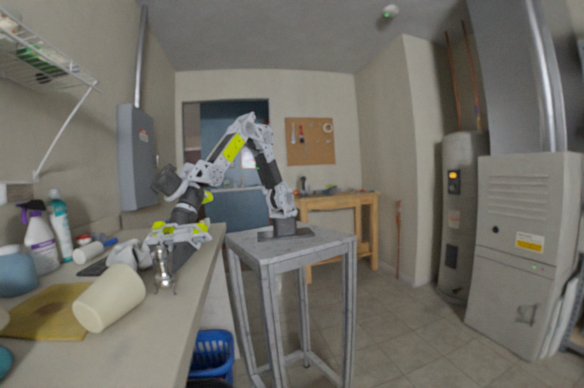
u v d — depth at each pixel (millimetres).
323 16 1578
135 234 968
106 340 254
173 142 2249
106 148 982
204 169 543
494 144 1192
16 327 226
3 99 381
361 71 2580
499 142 1155
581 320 875
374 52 2172
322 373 1010
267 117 3703
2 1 304
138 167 1194
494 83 1111
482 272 1218
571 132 791
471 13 1122
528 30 772
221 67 2343
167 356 243
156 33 1512
